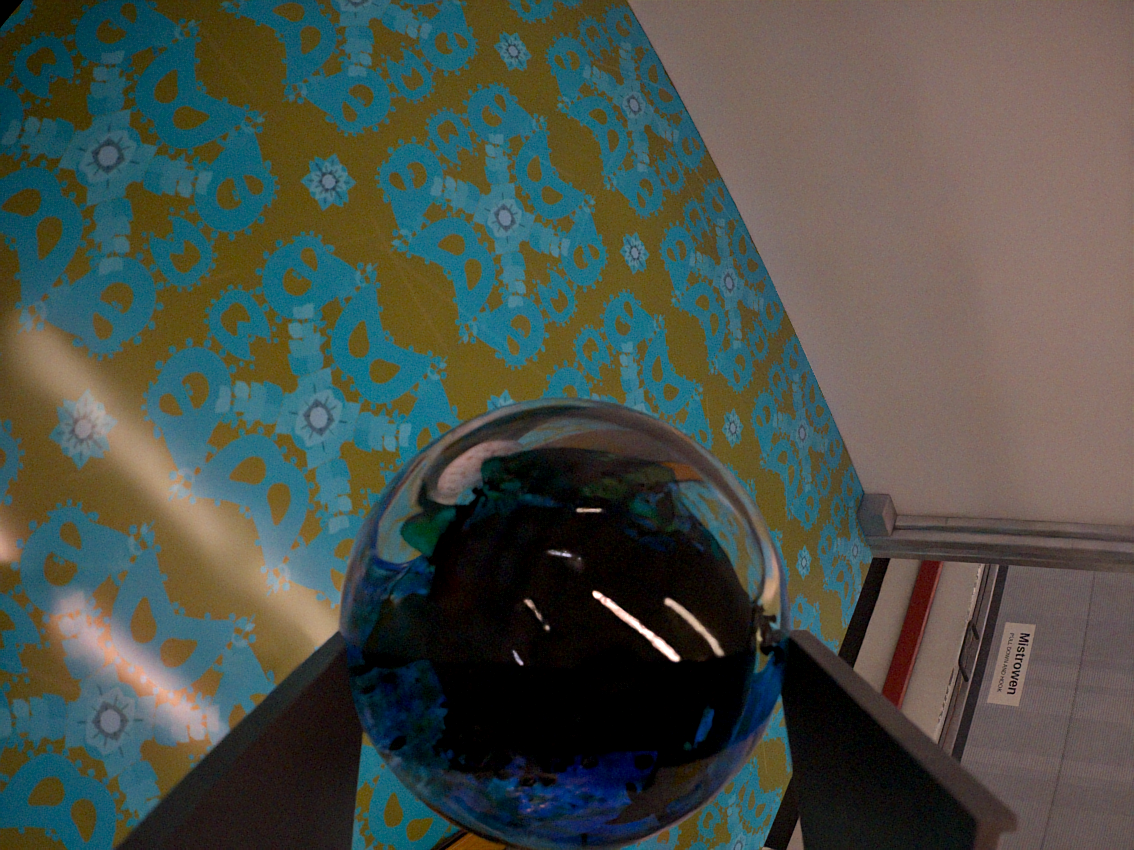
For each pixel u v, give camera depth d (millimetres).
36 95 208
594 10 509
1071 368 683
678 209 625
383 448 422
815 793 117
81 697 282
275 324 354
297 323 365
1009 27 440
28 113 208
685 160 626
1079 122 480
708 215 661
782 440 793
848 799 102
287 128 333
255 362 348
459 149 434
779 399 783
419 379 437
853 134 582
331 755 104
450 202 436
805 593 857
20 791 252
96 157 247
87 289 263
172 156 282
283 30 312
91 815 284
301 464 379
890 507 953
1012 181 554
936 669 1836
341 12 338
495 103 450
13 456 245
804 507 841
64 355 259
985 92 497
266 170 330
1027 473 823
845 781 104
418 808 458
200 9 266
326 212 367
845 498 927
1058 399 721
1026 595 1883
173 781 324
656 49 574
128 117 255
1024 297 645
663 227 611
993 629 1872
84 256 257
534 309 506
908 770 83
